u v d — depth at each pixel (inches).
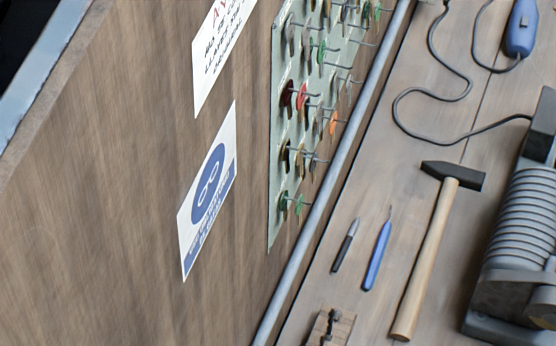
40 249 28.19
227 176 43.76
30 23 42.90
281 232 58.29
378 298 69.12
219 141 41.09
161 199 36.60
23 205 26.42
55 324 30.79
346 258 70.87
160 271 39.05
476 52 79.18
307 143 57.23
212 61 37.24
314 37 51.14
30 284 28.24
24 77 26.88
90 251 31.70
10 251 26.48
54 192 27.97
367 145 75.52
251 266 53.68
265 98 45.92
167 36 32.46
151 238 36.85
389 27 70.82
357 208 72.86
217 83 38.69
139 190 34.20
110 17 28.07
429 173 73.68
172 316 42.51
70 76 26.86
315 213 63.71
